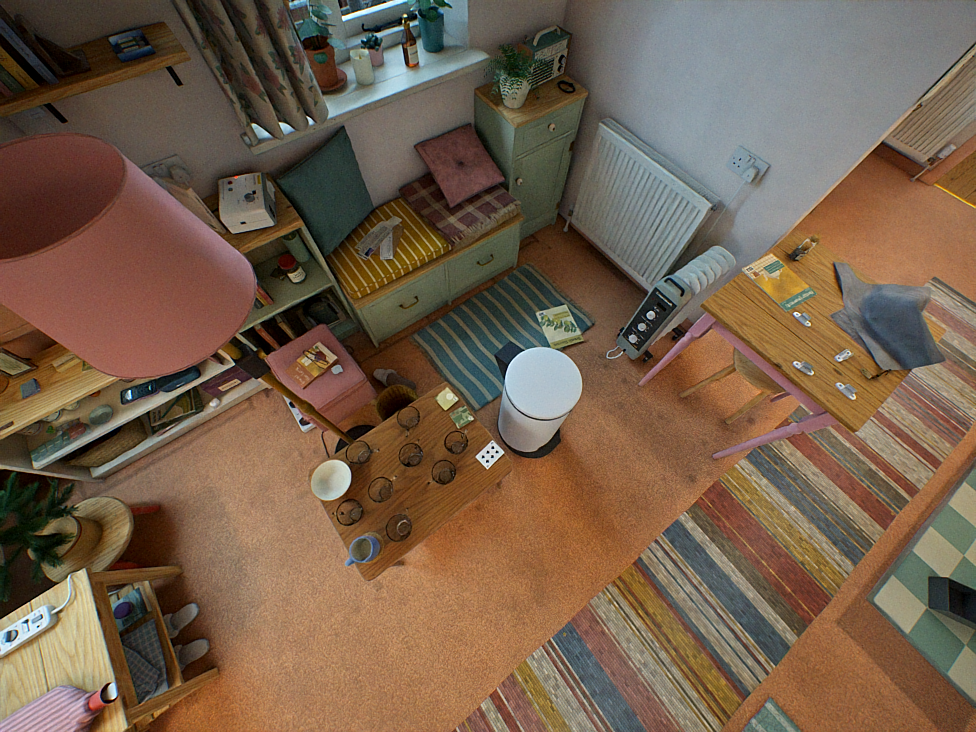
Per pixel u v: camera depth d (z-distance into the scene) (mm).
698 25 1371
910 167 2815
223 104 1268
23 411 1339
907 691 1512
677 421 1974
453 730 1433
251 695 1466
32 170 558
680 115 1592
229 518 1732
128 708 1112
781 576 1673
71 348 578
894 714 1480
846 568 1692
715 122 1498
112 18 996
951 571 1697
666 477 1850
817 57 1168
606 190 2023
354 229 1836
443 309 2240
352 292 1699
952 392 2072
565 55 1751
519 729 1435
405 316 2054
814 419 1302
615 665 1525
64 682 1120
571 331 2172
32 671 1130
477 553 1692
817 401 1222
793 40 1191
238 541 1693
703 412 1998
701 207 1636
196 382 1673
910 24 995
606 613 1600
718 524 1760
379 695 1473
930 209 2681
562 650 1543
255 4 1095
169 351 612
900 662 1552
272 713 1444
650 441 1925
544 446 1833
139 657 1370
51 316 508
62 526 1402
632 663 1529
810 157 1315
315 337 1729
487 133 1883
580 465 1867
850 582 1672
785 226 1496
